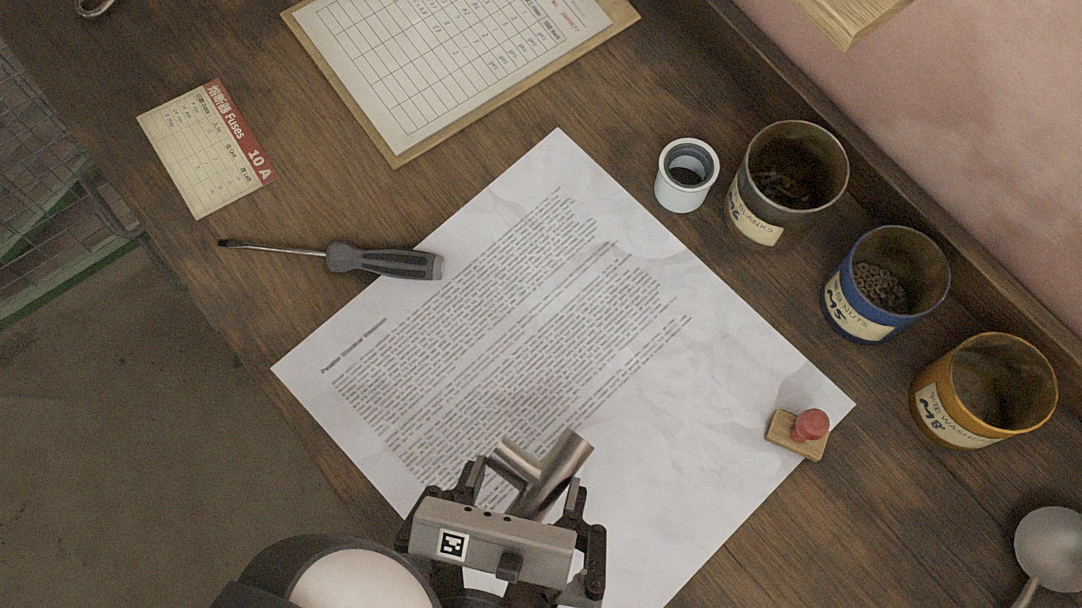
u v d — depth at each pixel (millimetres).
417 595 379
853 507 798
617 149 905
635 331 845
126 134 898
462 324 843
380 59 925
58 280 1642
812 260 871
